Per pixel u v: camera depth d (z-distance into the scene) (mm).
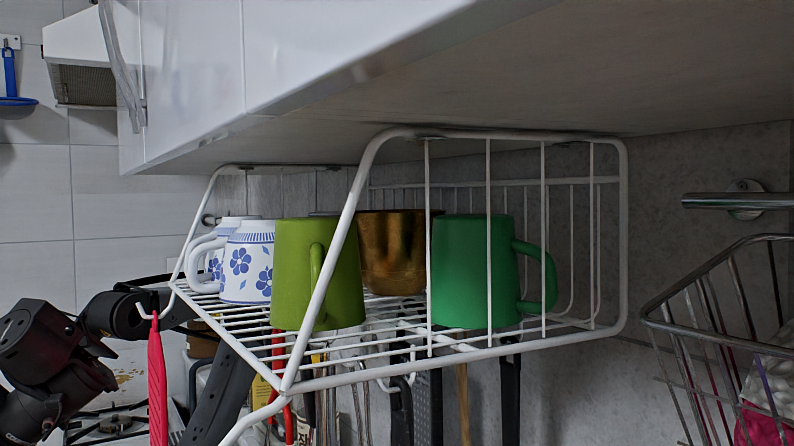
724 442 379
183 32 388
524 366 546
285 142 423
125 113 844
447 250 406
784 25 137
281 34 208
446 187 650
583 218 476
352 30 156
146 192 1645
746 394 263
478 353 345
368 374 310
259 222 511
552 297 396
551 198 507
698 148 386
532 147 515
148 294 731
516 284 412
